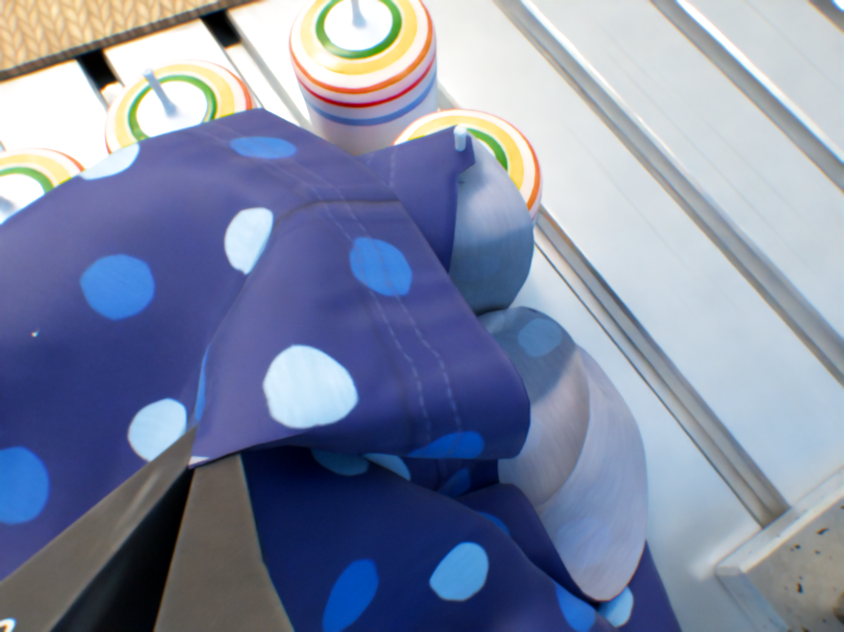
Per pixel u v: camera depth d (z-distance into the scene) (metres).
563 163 0.228
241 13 0.255
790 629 0.162
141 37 0.253
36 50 0.248
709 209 0.224
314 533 0.119
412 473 0.160
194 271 0.137
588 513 0.173
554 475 0.185
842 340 0.204
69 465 0.137
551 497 0.174
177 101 0.170
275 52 0.248
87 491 0.137
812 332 0.213
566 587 0.163
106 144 0.170
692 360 0.204
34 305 0.135
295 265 0.116
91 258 0.138
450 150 0.152
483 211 0.154
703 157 0.227
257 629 0.063
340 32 0.175
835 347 0.207
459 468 0.176
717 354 0.204
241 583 0.069
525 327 0.199
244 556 0.073
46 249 0.138
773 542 0.170
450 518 0.145
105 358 0.138
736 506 0.189
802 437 0.195
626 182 0.225
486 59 0.244
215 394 0.099
